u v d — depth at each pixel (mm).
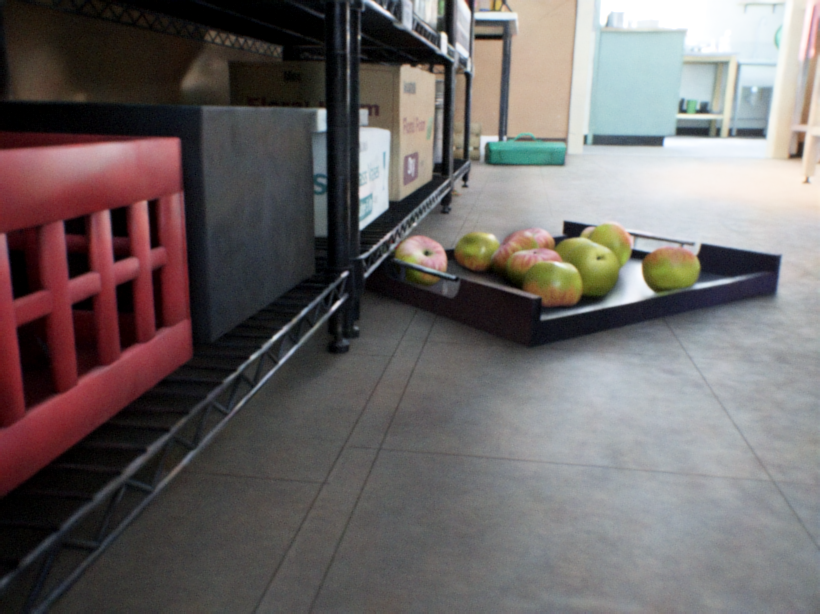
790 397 767
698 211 2191
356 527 513
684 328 1002
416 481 578
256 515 526
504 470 598
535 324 901
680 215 2100
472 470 597
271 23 1431
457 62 2007
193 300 563
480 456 621
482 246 1246
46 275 368
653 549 496
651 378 812
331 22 786
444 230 1771
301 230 757
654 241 1672
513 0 4841
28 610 309
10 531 504
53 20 1135
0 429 341
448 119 1984
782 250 1587
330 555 481
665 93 6085
